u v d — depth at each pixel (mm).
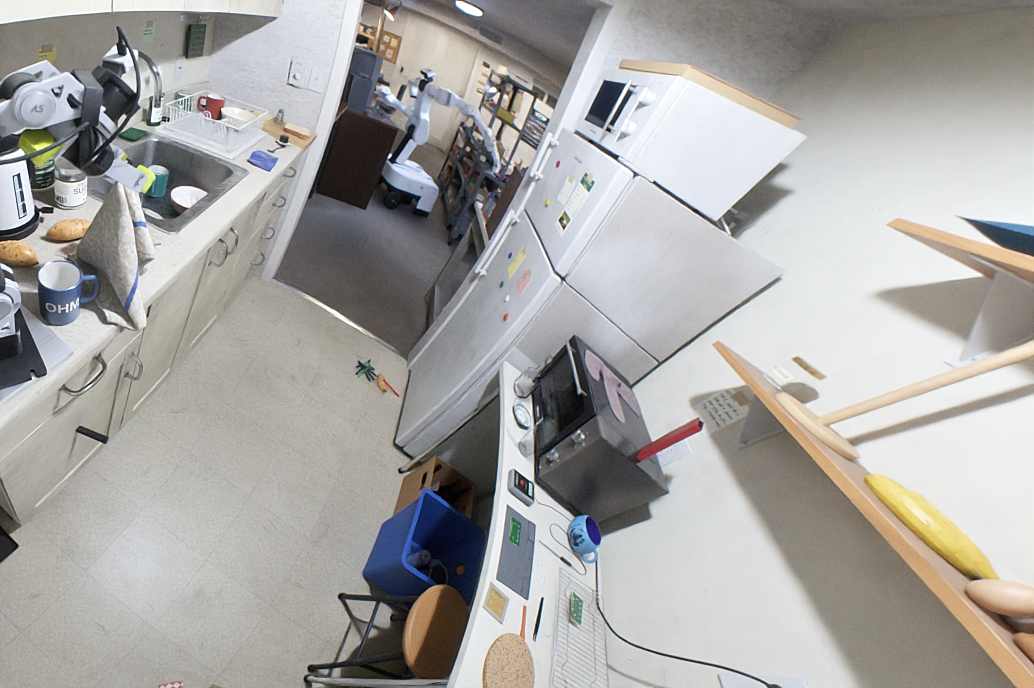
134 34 1211
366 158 2477
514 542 401
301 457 1382
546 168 669
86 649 959
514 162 3166
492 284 981
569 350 494
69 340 717
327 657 800
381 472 1269
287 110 1536
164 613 1029
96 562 1173
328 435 1434
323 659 799
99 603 1070
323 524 1169
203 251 925
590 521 299
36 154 370
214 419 1545
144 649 946
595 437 314
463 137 2665
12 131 407
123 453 1464
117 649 953
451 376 1073
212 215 1000
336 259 2272
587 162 420
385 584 892
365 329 1840
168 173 1324
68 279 751
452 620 489
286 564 1089
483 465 945
